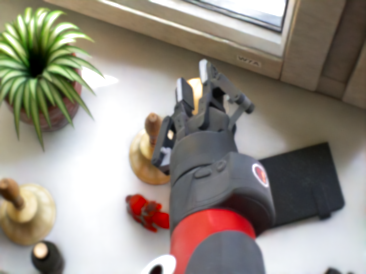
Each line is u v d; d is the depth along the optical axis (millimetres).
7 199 1104
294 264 1202
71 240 1218
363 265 1200
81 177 1249
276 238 1214
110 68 1304
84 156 1259
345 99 1220
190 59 1307
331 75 1222
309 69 1175
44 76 1125
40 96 1137
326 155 1238
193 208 803
